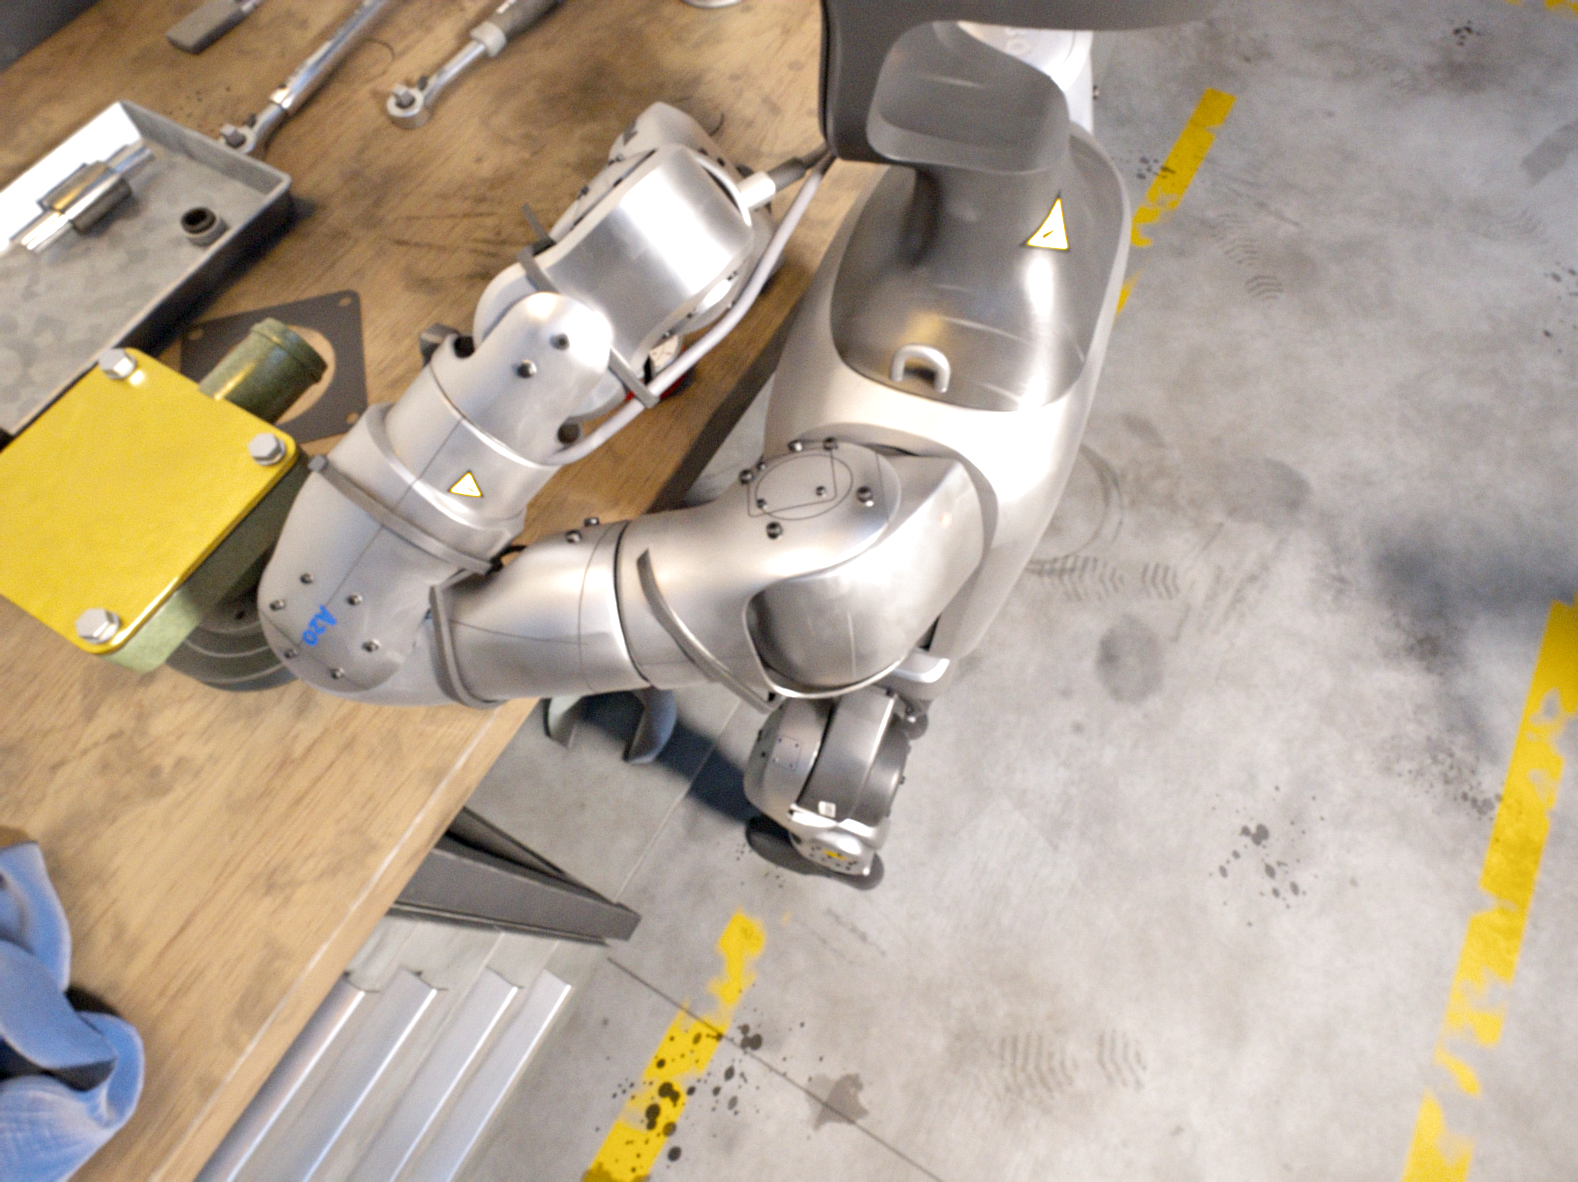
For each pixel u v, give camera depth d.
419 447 0.312
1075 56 0.408
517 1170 1.187
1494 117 1.957
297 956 0.469
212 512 0.427
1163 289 1.781
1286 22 2.106
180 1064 0.450
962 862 1.335
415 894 0.627
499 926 0.783
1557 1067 1.204
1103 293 0.357
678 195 0.286
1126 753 1.396
